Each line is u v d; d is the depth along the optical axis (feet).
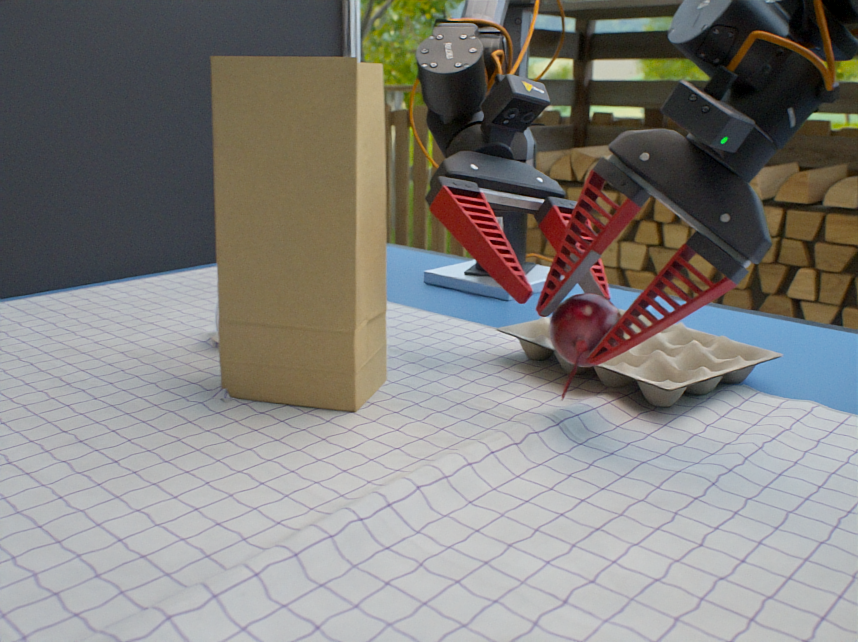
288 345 2.231
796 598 1.448
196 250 3.983
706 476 1.863
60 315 3.123
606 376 2.382
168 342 2.818
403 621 1.372
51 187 3.423
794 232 7.759
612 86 10.362
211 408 2.248
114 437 2.063
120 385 2.415
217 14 3.834
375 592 1.449
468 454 1.885
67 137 3.433
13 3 3.188
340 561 1.535
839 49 1.813
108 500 1.754
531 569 1.524
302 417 2.202
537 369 2.598
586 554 1.575
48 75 3.332
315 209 2.138
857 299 7.497
